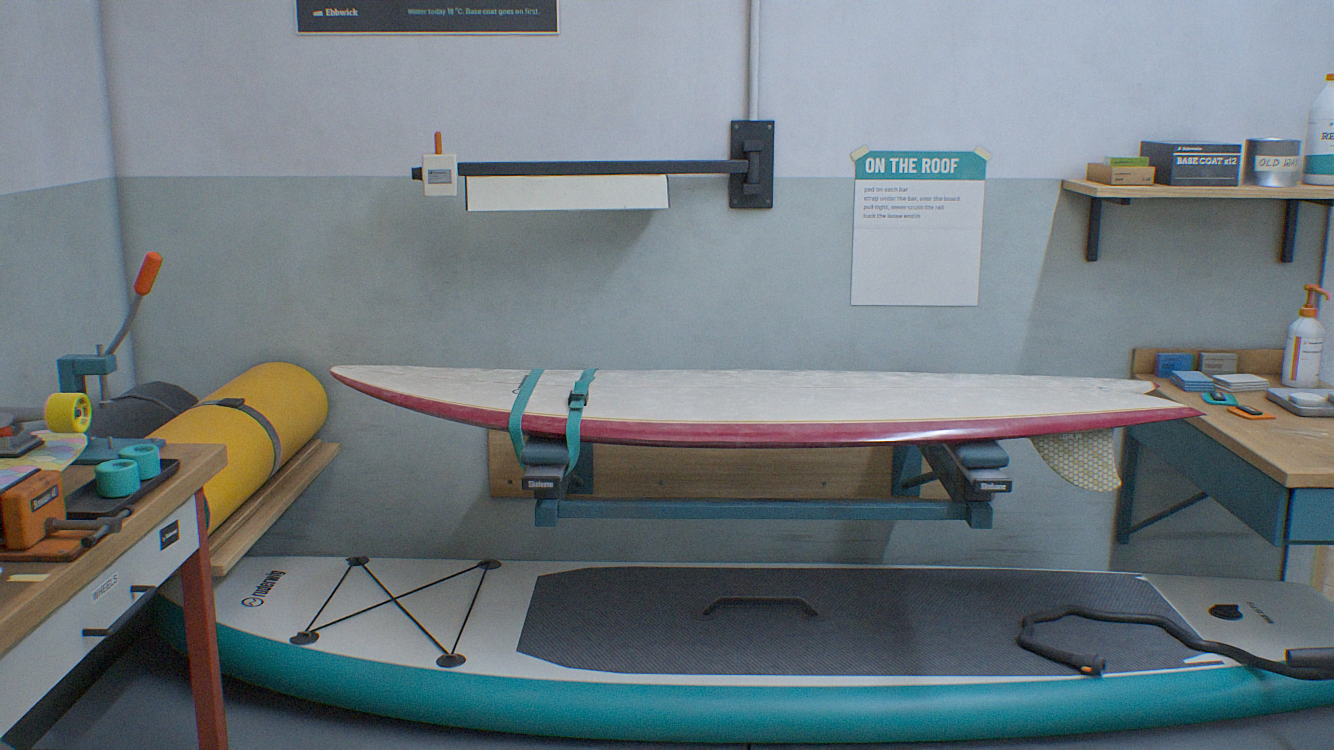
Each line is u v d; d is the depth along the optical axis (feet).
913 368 9.539
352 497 9.839
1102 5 8.890
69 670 5.288
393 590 8.721
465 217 9.303
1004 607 8.620
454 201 9.276
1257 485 7.431
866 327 9.467
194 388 9.642
